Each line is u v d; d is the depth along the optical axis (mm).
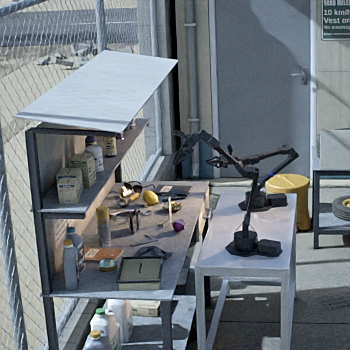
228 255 4129
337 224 5986
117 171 4957
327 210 6278
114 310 4109
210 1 7163
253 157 4680
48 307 3531
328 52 7144
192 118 7434
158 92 7172
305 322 4898
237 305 5163
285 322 4035
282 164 4744
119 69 4315
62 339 4231
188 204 4553
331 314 4978
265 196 4765
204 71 7363
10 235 3425
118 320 4126
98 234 4000
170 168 7427
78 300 4534
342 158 5717
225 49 7297
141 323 4373
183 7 7205
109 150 4068
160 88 7319
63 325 4238
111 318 3943
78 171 3531
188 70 7312
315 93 7289
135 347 4124
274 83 7331
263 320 4952
